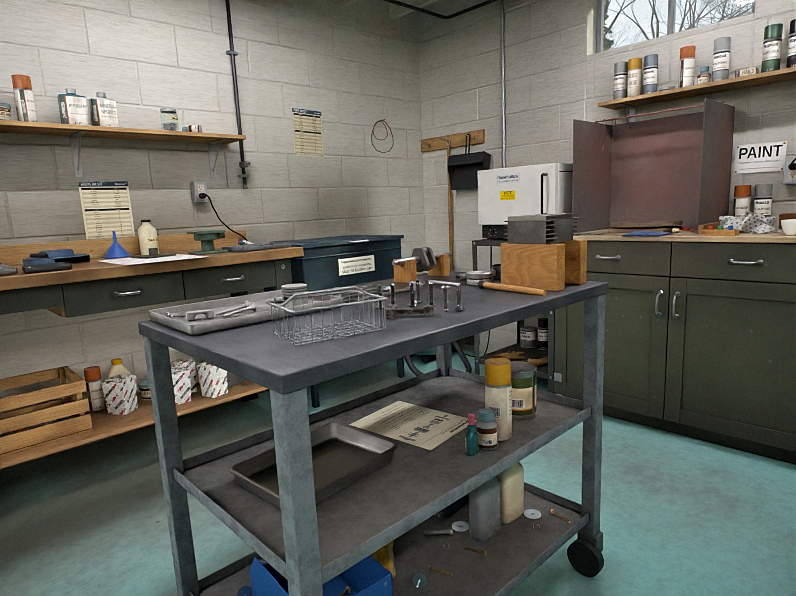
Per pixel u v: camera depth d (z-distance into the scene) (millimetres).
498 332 3689
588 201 2775
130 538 1801
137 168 2608
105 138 2499
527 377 1418
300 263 2772
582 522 1477
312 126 3274
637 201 2834
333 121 3379
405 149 3833
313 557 807
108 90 2488
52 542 1799
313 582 812
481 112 3509
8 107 2138
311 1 3186
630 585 1474
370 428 1429
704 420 2230
